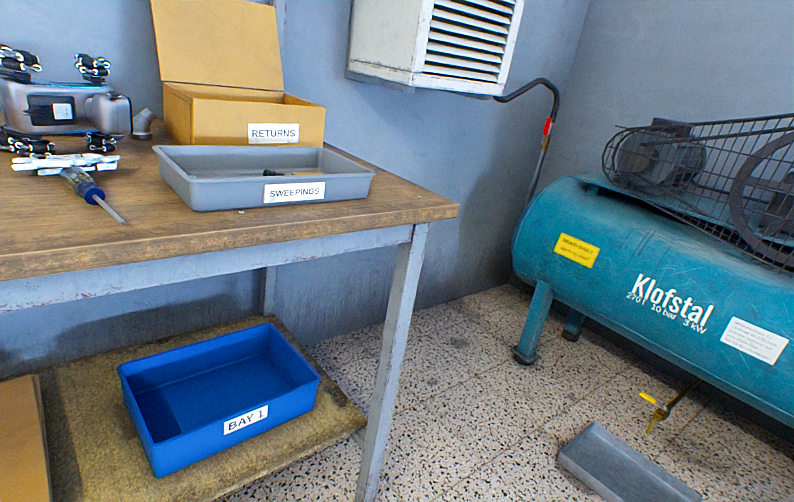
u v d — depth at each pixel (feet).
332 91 4.688
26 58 2.150
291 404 3.592
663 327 4.714
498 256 8.018
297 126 3.160
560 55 6.847
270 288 4.855
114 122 2.372
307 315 5.700
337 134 4.926
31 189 1.969
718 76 5.692
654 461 4.994
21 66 2.145
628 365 6.674
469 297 7.842
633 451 4.921
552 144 7.541
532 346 6.149
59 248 1.546
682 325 4.550
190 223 1.897
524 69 6.454
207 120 2.776
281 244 2.266
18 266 1.490
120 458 3.139
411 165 5.805
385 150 5.436
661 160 4.632
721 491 4.796
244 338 4.168
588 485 4.520
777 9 5.287
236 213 2.078
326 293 5.754
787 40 5.244
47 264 1.536
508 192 7.423
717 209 4.902
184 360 3.844
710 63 5.737
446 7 3.988
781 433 5.745
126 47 3.459
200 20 3.282
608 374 6.383
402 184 3.020
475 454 4.690
